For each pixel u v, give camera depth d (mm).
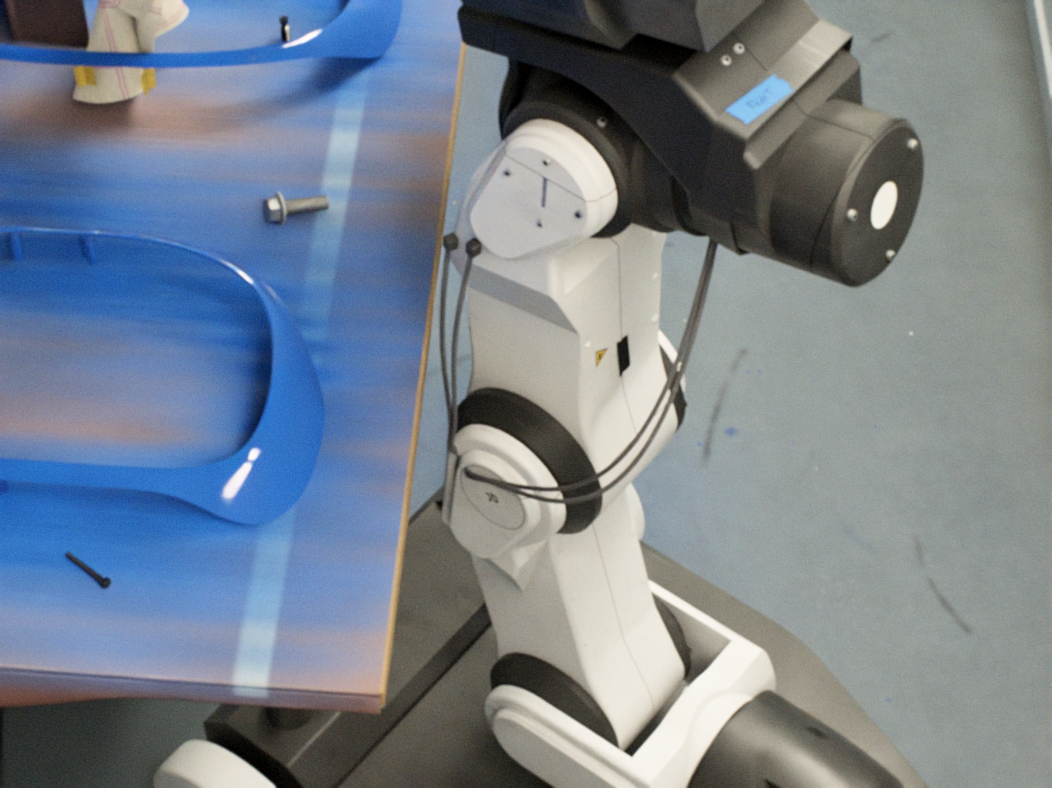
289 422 1506
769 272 2680
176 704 2272
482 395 1653
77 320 1615
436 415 2534
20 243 1605
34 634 1424
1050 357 2578
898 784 1816
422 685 2070
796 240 1303
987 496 2437
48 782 2209
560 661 1869
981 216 2742
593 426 1613
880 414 2522
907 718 2242
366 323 1607
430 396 2554
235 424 1544
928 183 2784
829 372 2568
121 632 1425
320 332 1602
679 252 2706
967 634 2311
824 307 2639
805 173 1286
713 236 1362
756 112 1277
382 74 1797
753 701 1852
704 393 2549
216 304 1623
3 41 1838
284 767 1982
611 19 1250
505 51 1361
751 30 1307
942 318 2623
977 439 2494
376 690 1392
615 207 1382
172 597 1443
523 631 1879
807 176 1285
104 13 1710
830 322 2622
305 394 1531
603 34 1250
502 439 1626
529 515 1641
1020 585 2353
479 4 1318
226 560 1463
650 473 2470
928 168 2803
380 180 1710
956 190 2774
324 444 1530
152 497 1501
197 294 1631
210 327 1608
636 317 1595
